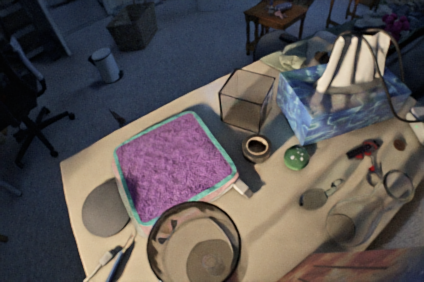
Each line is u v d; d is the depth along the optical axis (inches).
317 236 11.68
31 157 58.92
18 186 53.05
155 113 18.65
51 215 47.24
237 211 13.17
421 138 13.88
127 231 12.99
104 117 64.91
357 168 13.79
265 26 61.47
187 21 96.57
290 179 13.99
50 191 51.31
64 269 39.48
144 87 70.89
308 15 91.92
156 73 74.65
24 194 51.32
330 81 14.65
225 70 71.55
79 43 99.85
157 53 82.41
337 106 13.32
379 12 49.06
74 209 14.10
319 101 13.71
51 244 42.88
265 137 15.18
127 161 15.58
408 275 3.74
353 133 15.46
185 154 15.43
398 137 14.74
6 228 45.53
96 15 121.27
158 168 14.98
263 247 11.75
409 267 3.95
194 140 16.05
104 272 11.52
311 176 13.92
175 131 16.71
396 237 10.84
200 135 16.27
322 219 12.21
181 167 14.87
